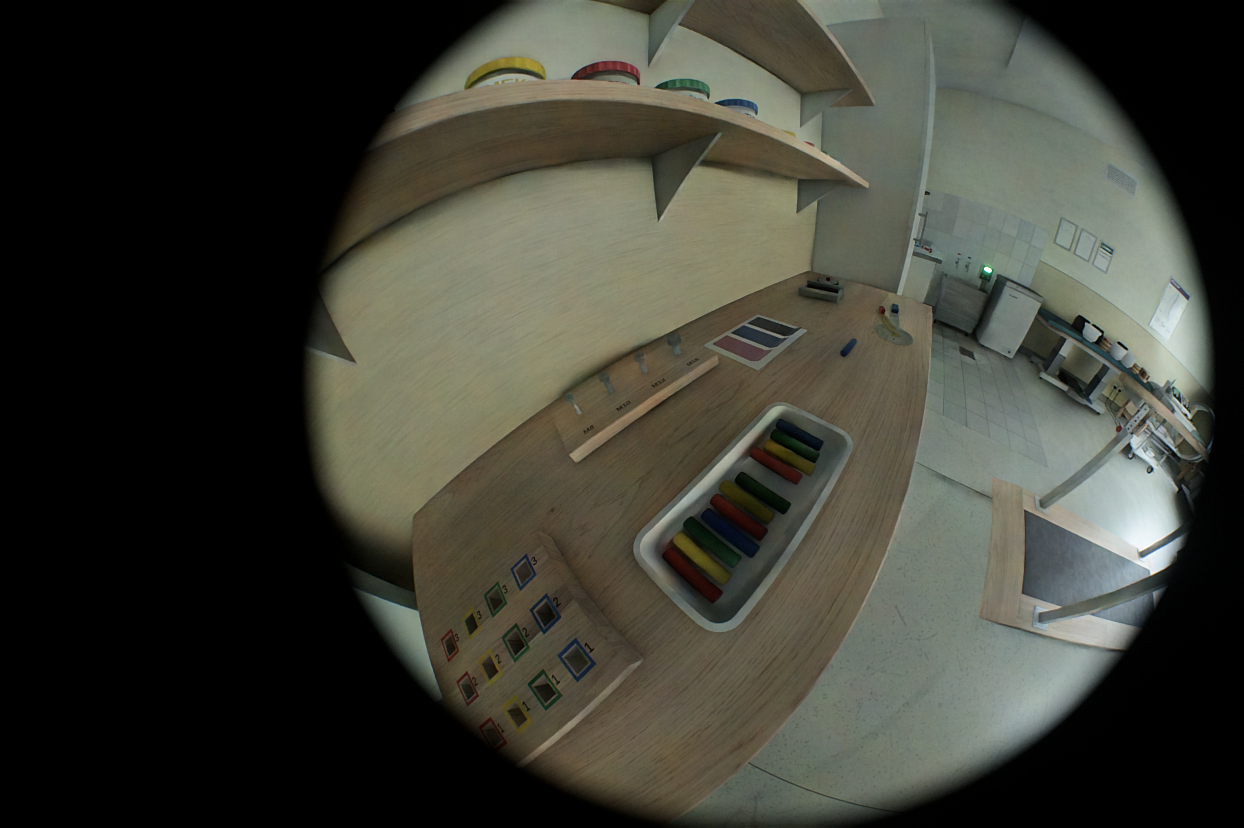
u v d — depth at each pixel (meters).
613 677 0.080
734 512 0.225
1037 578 0.426
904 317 0.663
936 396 1.465
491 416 0.263
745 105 0.238
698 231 0.494
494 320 0.231
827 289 0.750
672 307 0.537
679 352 0.436
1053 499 0.610
